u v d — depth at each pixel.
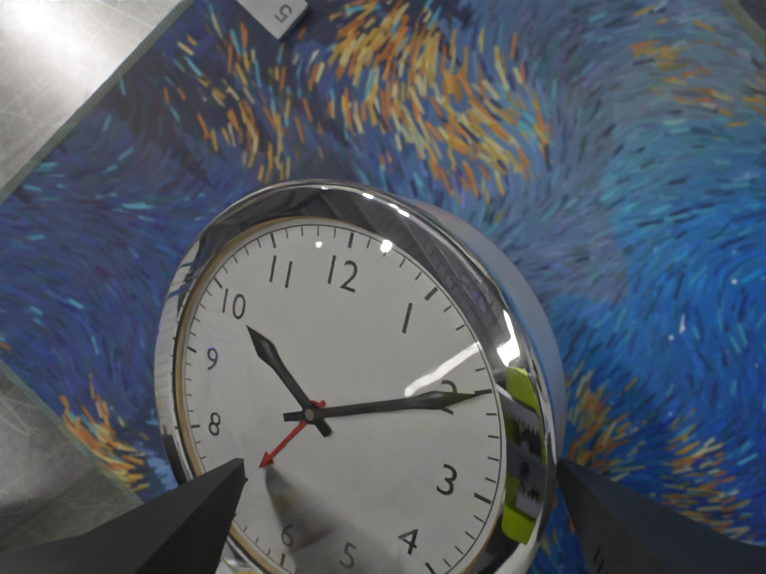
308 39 0.175
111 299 0.187
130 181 0.183
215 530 0.107
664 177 0.175
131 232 0.185
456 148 0.177
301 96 0.177
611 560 0.094
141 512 0.095
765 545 0.187
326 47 0.175
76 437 0.193
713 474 0.185
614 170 0.176
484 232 0.180
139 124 0.181
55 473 0.198
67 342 0.190
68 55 0.181
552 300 0.181
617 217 0.177
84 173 0.183
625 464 0.186
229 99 0.178
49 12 0.180
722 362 0.181
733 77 0.171
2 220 0.186
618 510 0.094
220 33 0.176
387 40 0.174
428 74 0.175
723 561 0.076
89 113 0.181
